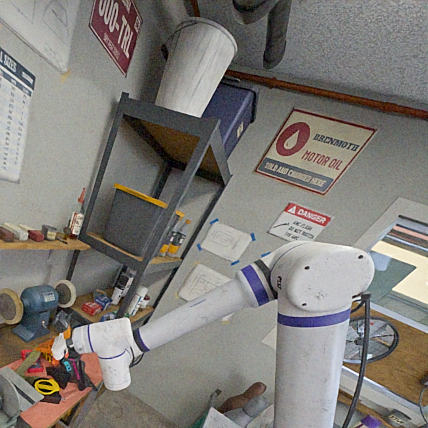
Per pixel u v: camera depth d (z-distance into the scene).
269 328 1.683
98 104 0.964
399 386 1.462
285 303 0.579
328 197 1.328
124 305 1.293
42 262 1.245
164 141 1.297
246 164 1.455
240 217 1.557
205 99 0.986
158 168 1.641
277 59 0.933
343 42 0.970
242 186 1.500
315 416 0.640
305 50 1.071
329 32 0.956
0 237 0.801
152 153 1.477
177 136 1.133
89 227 1.397
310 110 1.256
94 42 0.810
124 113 0.992
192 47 0.889
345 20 0.887
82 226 1.262
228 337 1.842
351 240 1.339
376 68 1.015
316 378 0.597
